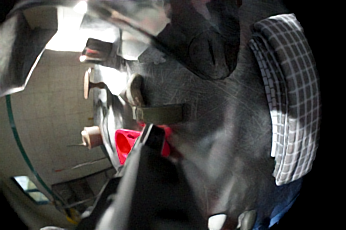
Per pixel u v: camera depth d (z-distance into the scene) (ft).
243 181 0.260
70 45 1.561
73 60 2.738
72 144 3.421
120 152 0.818
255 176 0.215
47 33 0.618
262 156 0.212
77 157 3.660
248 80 0.267
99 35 1.246
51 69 2.174
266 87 0.189
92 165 4.374
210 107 0.410
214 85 0.385
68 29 0.878
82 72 3.175
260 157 0.219
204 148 0.439
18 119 1.295
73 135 3.423
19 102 1.301
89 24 0.845
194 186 0.473
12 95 0.962
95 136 1.501
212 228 0.206
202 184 0.436
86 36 1.192
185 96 0.497
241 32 0.227
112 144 1.271
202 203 0.416
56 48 1.468
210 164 0.412
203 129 0.442
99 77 1.412
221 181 0.354
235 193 0.274
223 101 0.363
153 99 0.655
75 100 3.255
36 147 1.996
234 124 0.331
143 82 0.706
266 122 0.215
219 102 0.377
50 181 2.329
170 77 0.547
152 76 0.640
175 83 0.529
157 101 0.633
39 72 1.811
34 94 1.838
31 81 1.622
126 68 0.846
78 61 2.904
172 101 0.556
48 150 2.481
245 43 0.233
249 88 0.269
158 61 0.523
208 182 0.410
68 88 2.918
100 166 4.791
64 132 3.081
